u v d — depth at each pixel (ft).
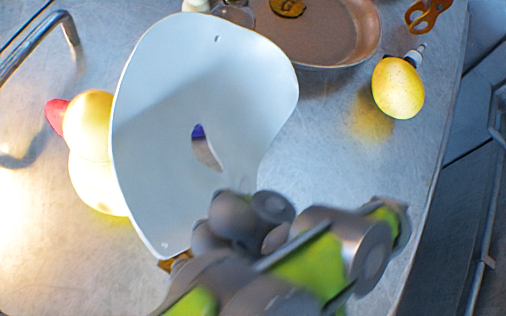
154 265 0.794
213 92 0.685
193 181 0.672
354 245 0.194
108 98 0.543
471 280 1.920
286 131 0.903
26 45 0.658
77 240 0.769
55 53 0.816
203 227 0.355
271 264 0.186
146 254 0.794
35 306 0.732
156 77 0.537
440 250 2.401
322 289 0.194
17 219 0.748
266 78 0.732
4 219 0.742
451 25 1.145
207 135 0.703
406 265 0.910
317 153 0.911
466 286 1.944
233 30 0.586
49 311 0.737
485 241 1.789
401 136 0.978
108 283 0.769
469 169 2.431
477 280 1.734
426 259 2.538
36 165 0.771
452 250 2.251
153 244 0.508
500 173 1.890
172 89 0.587
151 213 0.561
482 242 1.805
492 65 1.750
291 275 0.185
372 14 0.950
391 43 1.040
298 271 0.188
